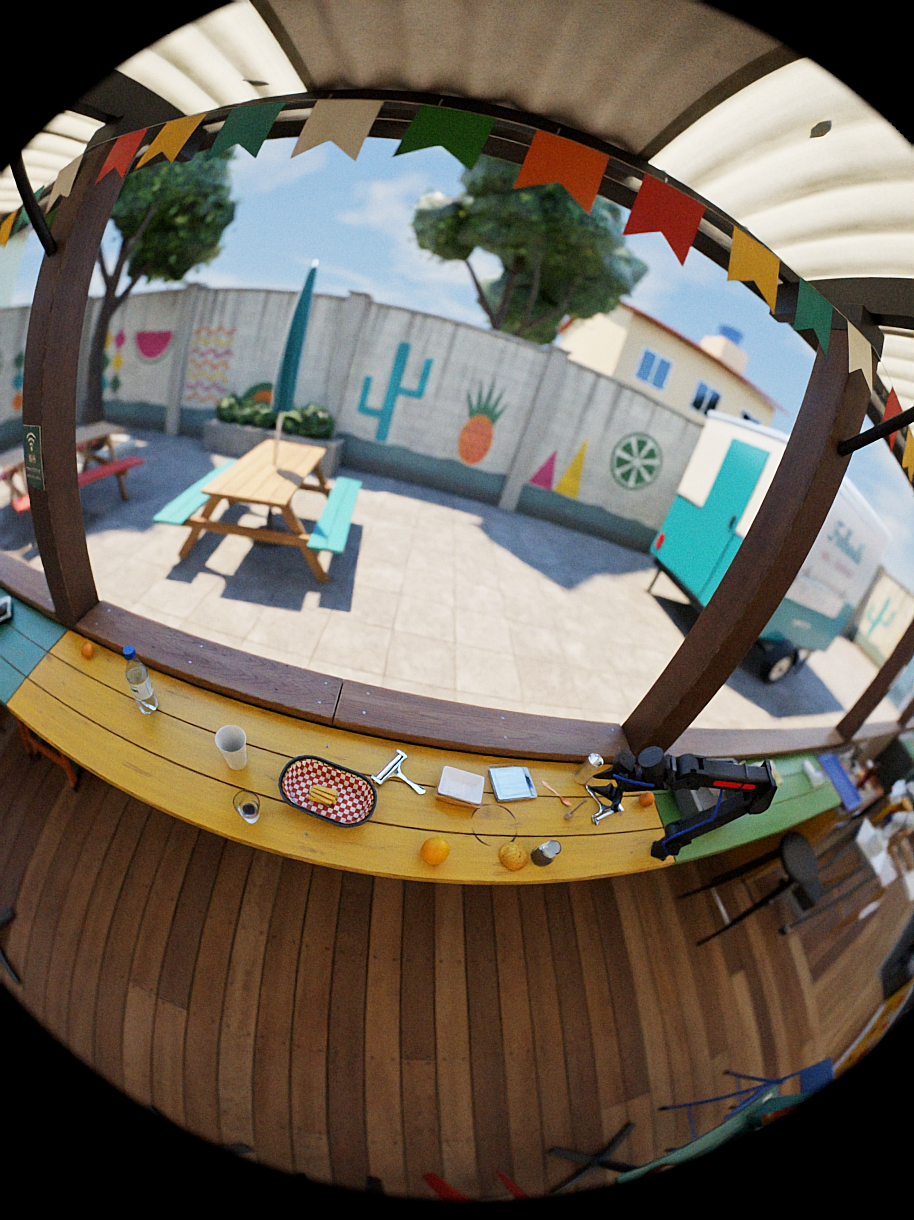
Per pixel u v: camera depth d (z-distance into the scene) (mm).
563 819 901
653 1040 649
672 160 483
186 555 2695
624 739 1168
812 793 1112
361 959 960
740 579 860
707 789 1078
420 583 3583
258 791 717
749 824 950
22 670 553
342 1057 521
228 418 4777
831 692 4382
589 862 790
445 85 385
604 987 969
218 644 984
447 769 913
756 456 3277
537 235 4651
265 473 2843
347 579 3267
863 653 7594
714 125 265
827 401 580
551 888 1456
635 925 1285
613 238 4337
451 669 2707
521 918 1292
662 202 368
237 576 2780
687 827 759
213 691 911
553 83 313
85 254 322
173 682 852
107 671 755
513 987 967
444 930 1174
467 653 2915
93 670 728
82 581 780
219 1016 480
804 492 669
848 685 4941
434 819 817
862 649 7670
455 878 692
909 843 1443
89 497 2848
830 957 733
